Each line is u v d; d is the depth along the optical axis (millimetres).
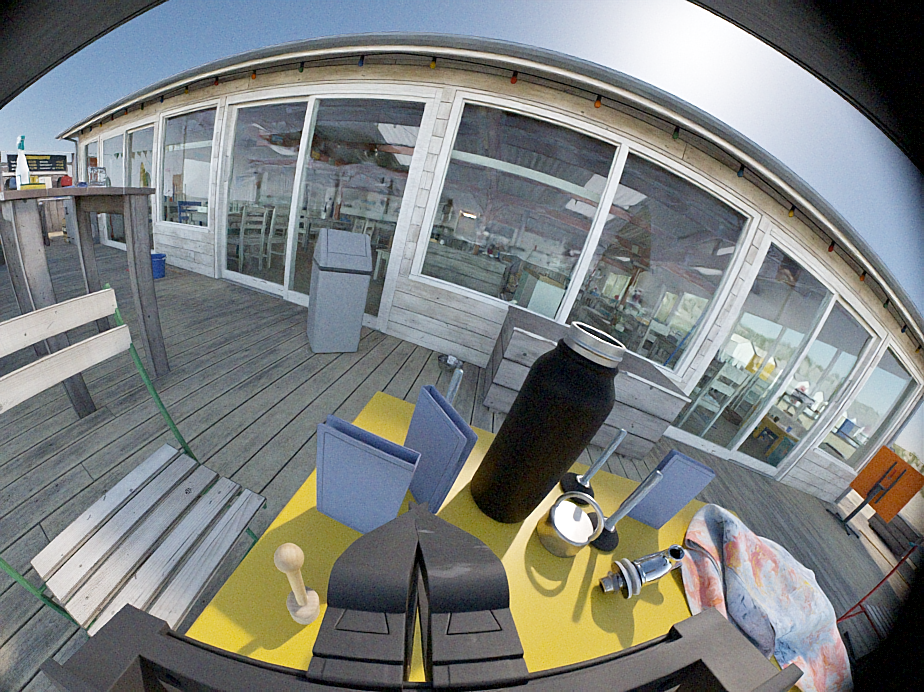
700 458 1804
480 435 354
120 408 950
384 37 1103
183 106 1976
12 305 1204
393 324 2404
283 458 1060
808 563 753
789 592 117
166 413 467
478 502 243
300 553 90
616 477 327
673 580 186
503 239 10067
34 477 516
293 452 1103
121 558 261
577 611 164
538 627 152
